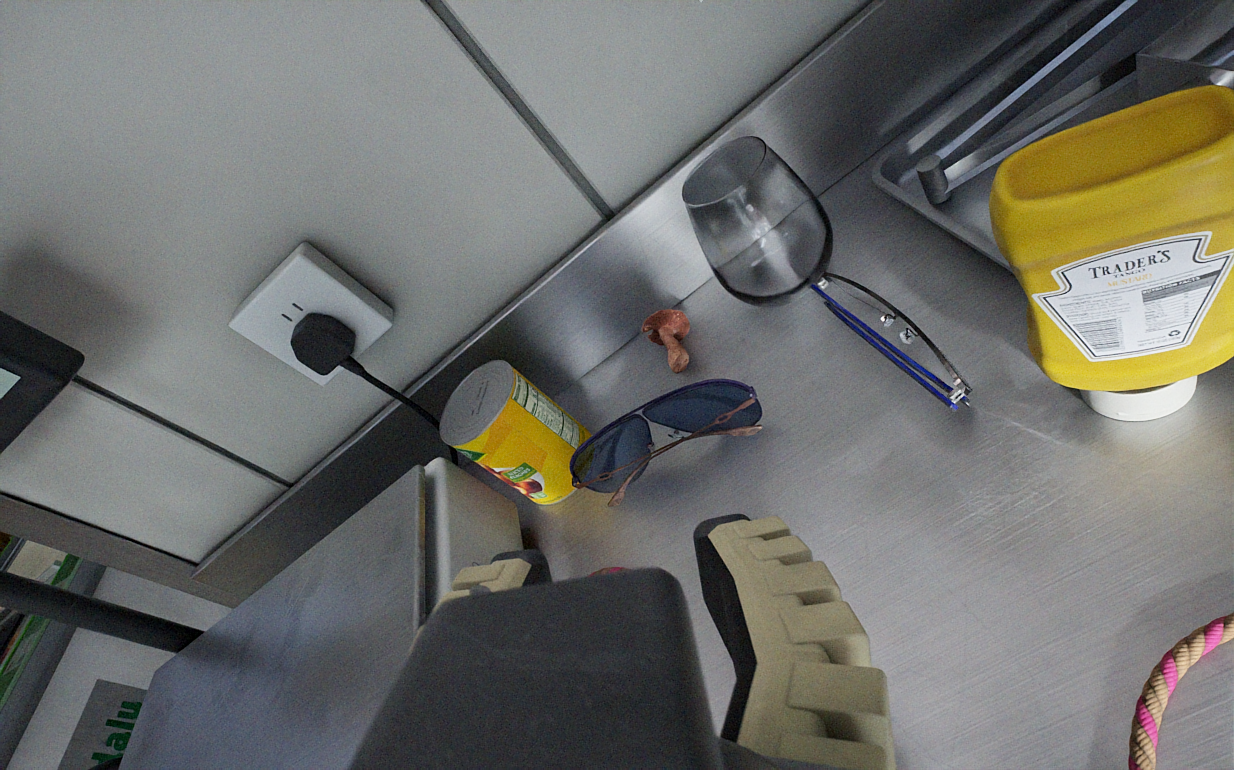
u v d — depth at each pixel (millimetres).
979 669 269
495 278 520
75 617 464
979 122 409
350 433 587
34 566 1843
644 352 539
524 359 548
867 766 69
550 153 467
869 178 485
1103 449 286
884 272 424
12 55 364
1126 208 199
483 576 135
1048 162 217
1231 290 221
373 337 494
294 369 532
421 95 422
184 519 608
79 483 557
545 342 542
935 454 333
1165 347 244
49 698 1296
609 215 513
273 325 469
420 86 418
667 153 484
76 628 1408
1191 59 350
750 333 471
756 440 412
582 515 475
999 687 261
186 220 439
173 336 490
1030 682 256
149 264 452
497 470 469
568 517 483
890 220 447
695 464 434
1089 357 259
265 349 480
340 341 463
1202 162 185
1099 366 261
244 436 563
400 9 389
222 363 514
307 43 390
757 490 390
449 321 535
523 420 449
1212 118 190
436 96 424
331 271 462
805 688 83
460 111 434
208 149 415
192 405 532
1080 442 293
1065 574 269
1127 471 276
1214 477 257
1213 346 240
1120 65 371
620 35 425
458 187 466
